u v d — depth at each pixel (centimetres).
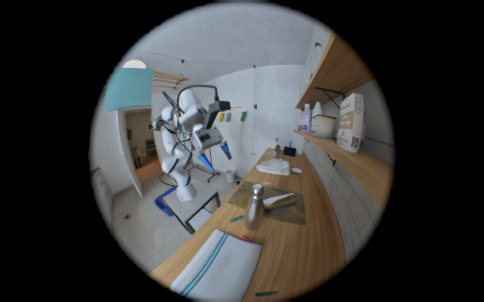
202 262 16.3
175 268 10.8
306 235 24.9
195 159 287.1
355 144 11.3
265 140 164.8
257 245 24.9
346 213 18.4
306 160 101.6
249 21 29.2
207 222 34.9
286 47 60.8
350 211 16.6
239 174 217.7
